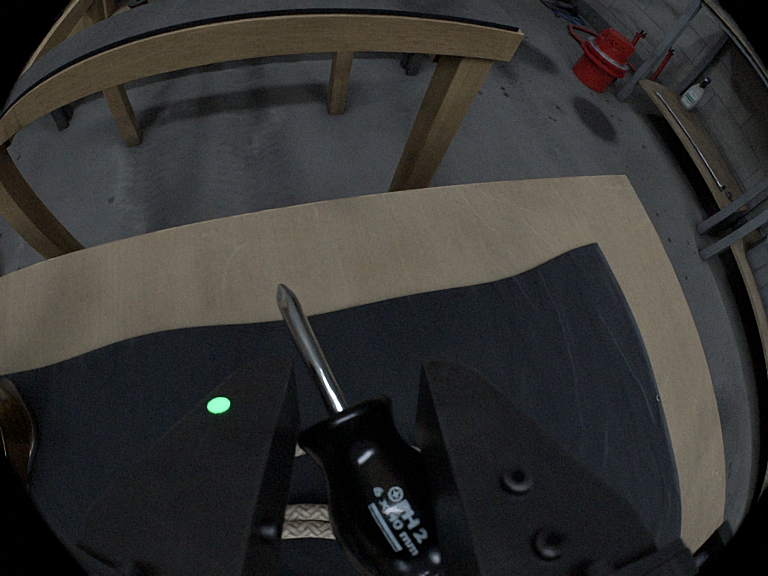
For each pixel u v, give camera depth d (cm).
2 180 21.5
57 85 17.4
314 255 20.2
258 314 18.2
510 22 29.7
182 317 17.1
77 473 12.1
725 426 92.4
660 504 18.7
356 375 18.1
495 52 32.3
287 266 19.6
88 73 18.8
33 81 15.0
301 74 102.6
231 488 5.5
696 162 120.6
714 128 139.0
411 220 22.6
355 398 17.7
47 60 16.0
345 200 22.1
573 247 25.3
